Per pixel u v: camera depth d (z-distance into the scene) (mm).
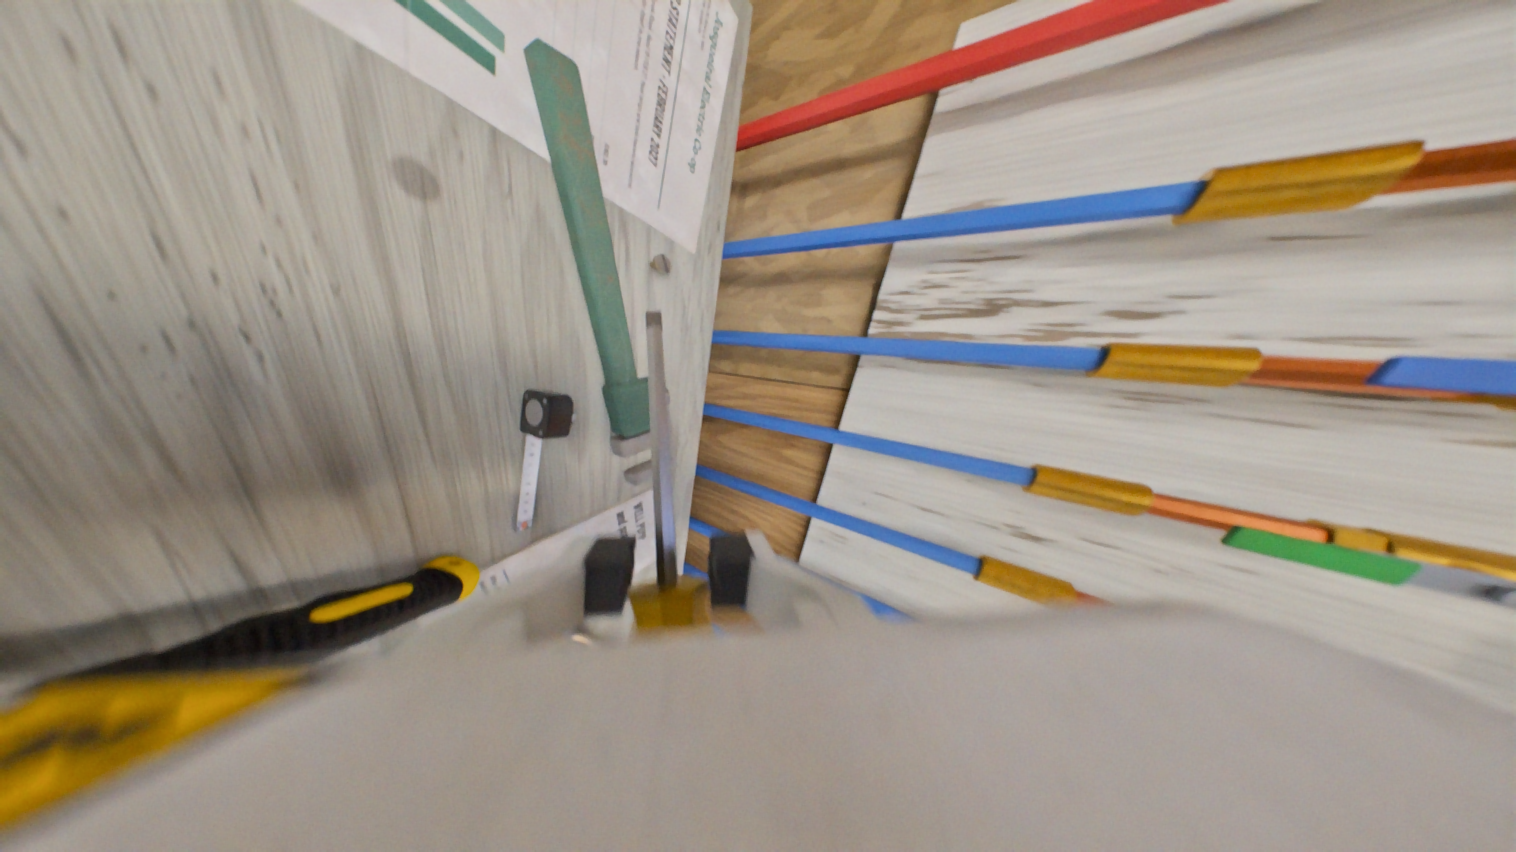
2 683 107
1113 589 270
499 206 167
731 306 434
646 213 233
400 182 138
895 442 297
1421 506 187
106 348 102
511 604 52
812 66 320
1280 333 200
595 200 188
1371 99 169
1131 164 216
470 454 195
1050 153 235
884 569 379
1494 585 143
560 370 222
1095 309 240
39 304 93
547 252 192
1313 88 177
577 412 243
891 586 379
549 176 180
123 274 101
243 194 112
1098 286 236
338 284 134
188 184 104
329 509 154
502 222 170
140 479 114
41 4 82
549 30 159
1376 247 177
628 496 319
